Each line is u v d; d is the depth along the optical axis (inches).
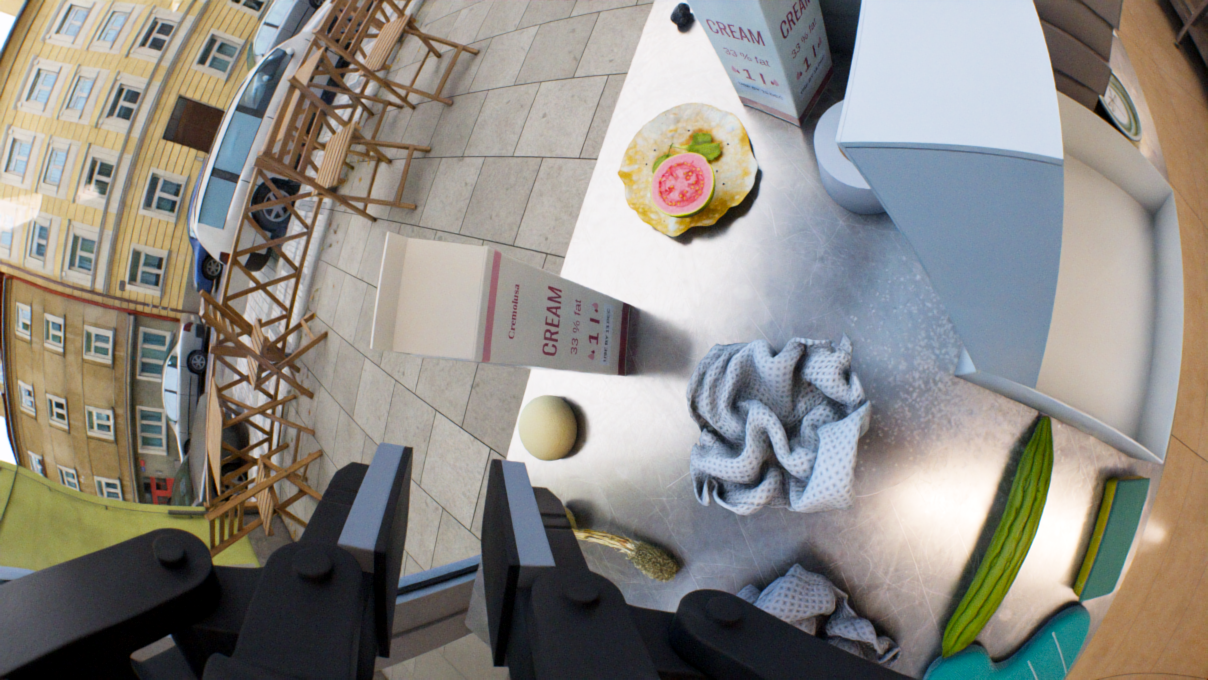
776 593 10.03
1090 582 5.07
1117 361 6.68
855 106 2.34
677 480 14.35
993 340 4.74
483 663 62.15
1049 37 5.64
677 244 15.56
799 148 13.54
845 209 12.54
